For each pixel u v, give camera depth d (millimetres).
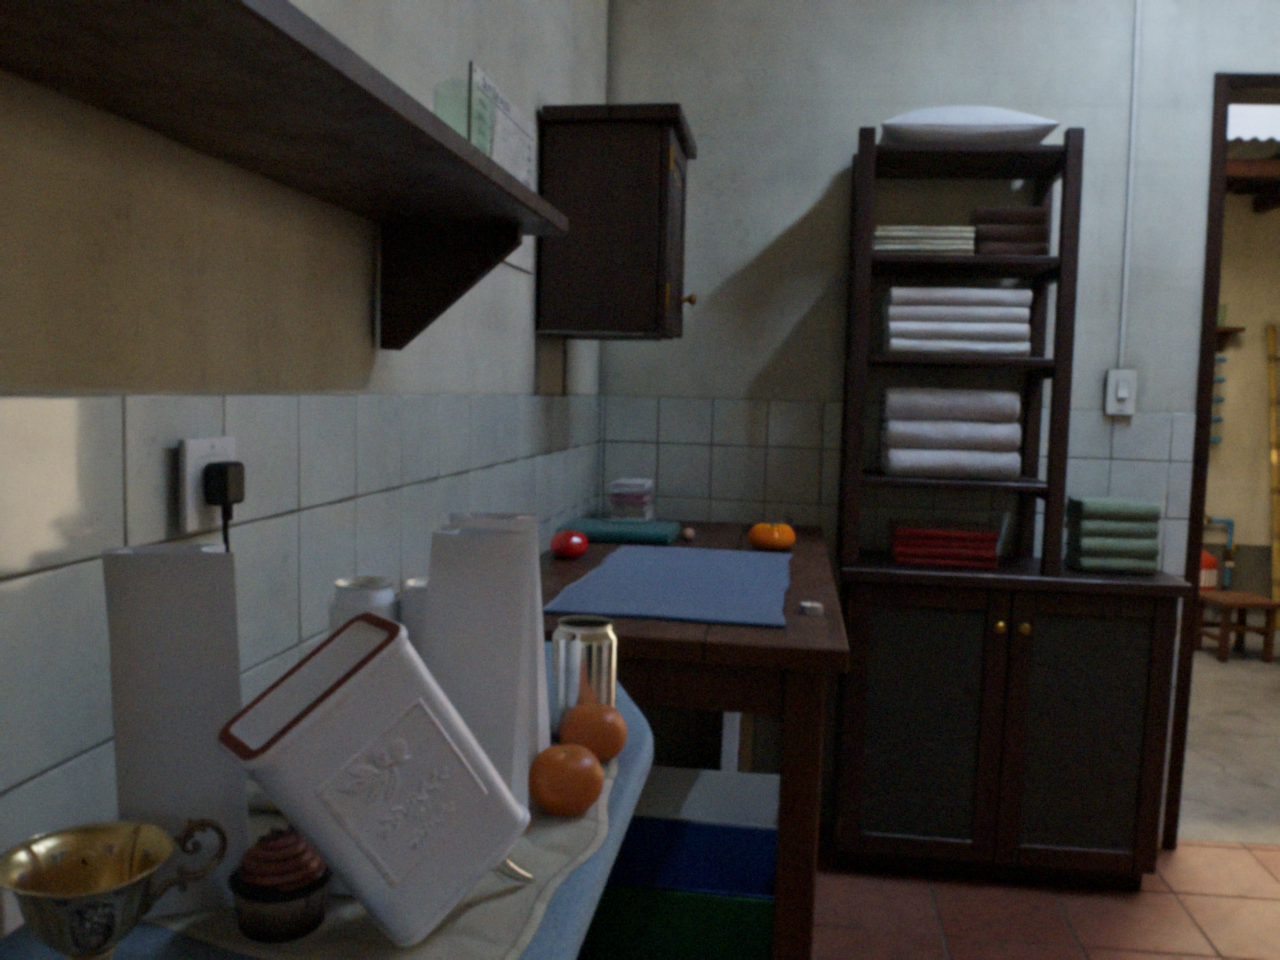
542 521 2276
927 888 2522
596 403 2846
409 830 622
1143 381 2681
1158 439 2682
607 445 2905
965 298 2437
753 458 2846
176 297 901
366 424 1311
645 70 2813
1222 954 2219
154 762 651
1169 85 2614
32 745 734
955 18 2681
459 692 773
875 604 2498
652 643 1480
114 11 559
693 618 1584
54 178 742
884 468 2619
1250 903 2454
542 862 761
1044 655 2456
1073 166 2349
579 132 2106
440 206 1167
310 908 643
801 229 2784
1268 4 2561
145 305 858
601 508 2922
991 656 2464
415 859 626
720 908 1912
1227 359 5758
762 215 2797
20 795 723
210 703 657
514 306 1999
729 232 2814
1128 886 2517
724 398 2851
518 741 810
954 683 2490
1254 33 2572
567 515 2530
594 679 1006
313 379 1171
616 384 2893
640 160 2092
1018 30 2659
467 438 1725
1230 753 3541
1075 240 2361
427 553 1554
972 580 2438
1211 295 2630
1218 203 2609
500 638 772
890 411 2505
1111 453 2703
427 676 625
